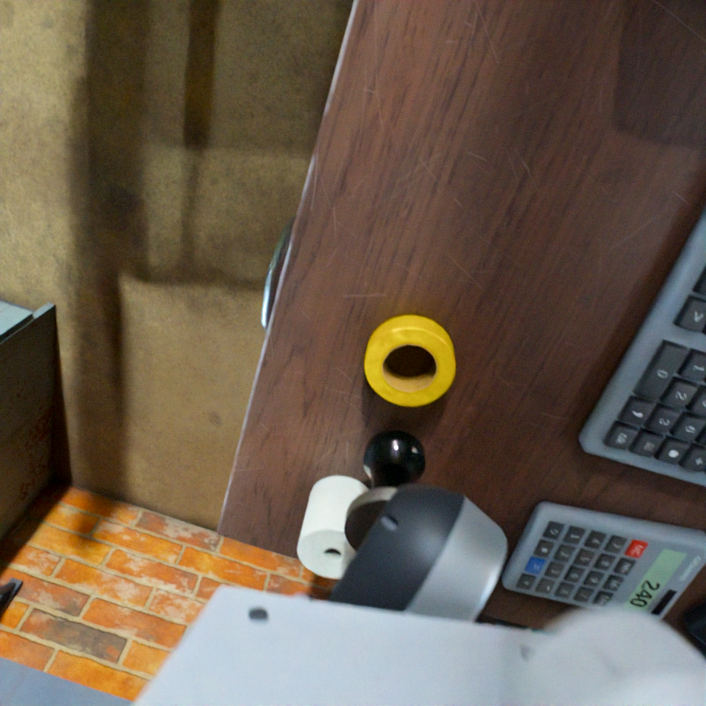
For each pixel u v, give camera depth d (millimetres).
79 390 1376
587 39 265
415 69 282
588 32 263
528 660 61
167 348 1276
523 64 274
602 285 328
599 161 293
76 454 1494
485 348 360
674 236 308
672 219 303
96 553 1403
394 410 394
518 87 280
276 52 934
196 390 1328
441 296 345
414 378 375
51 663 1144
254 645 137
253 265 1144
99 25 942
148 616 1306
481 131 294
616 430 356
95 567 1370
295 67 943
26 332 1165
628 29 260
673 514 411
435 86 285
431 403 387
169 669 122
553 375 363
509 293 338
